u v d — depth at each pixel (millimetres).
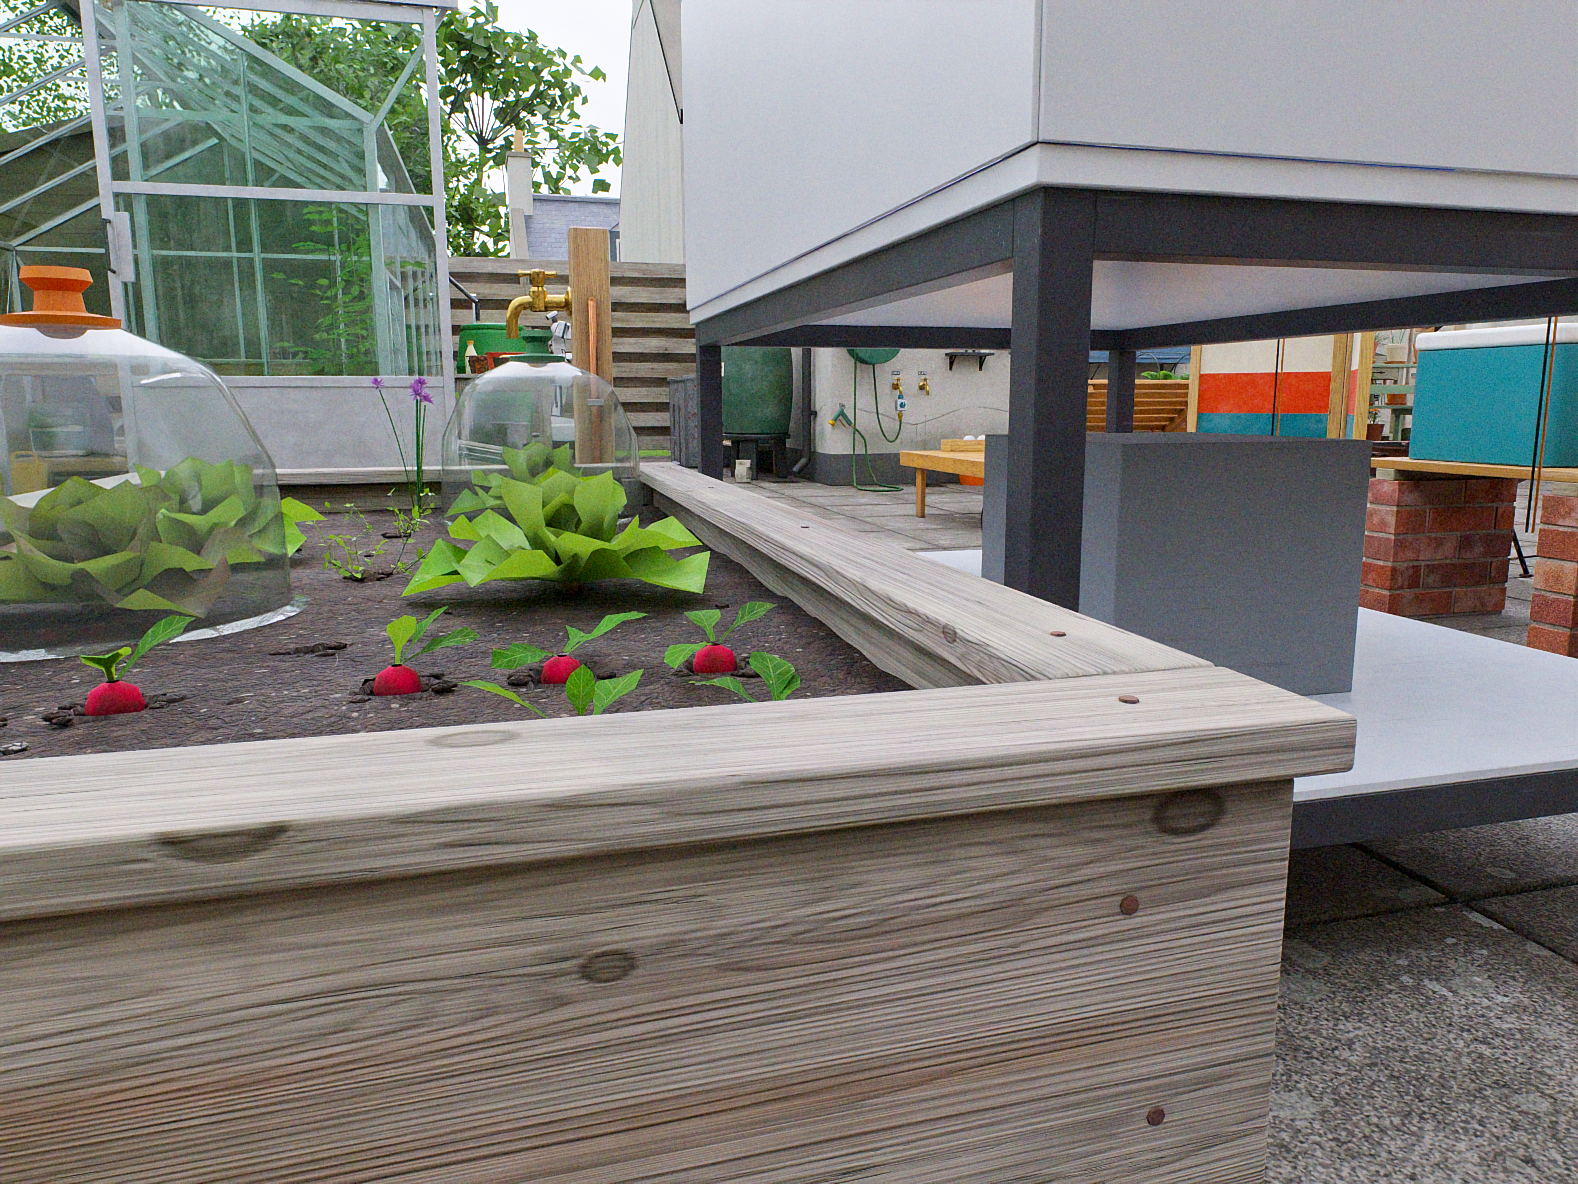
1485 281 1498
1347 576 1278
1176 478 1195
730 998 308
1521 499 6349
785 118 1464
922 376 7544
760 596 886
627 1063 302
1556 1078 938
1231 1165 367
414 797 269
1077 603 888
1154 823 337
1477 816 1043
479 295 10936
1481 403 2621
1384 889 1299
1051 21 787
